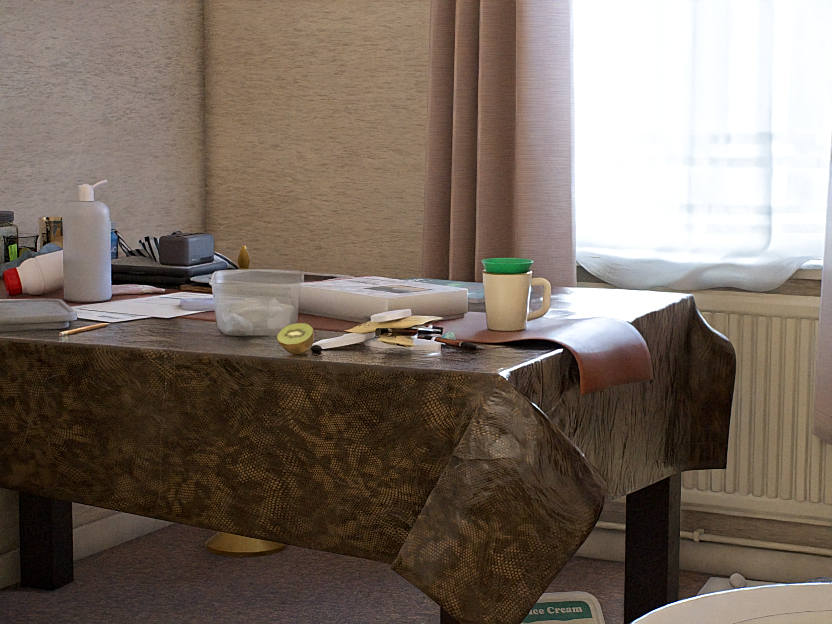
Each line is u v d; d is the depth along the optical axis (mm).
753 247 4730
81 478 3291
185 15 5065
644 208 4692
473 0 4620
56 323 3526
